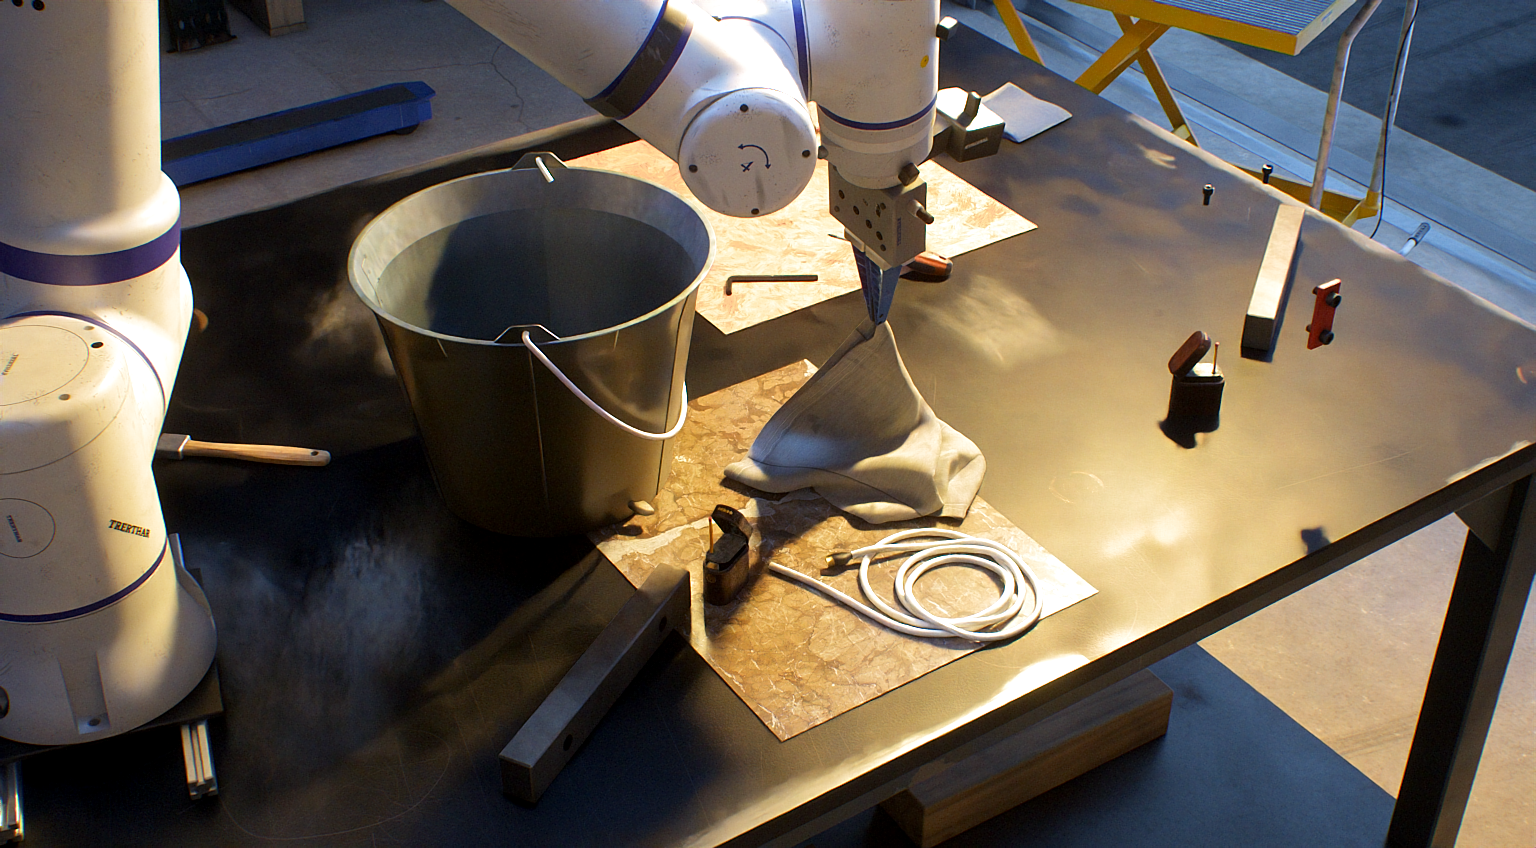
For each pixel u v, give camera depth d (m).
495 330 1.849
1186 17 3.447
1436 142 4.452
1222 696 2.557
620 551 1.704
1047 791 2.409
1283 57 4.848
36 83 1.370
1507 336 2.021
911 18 1.435
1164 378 1.948
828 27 1.441
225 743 1.501
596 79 1.288
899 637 1.611
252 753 1.492
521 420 1.615
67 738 1.453
